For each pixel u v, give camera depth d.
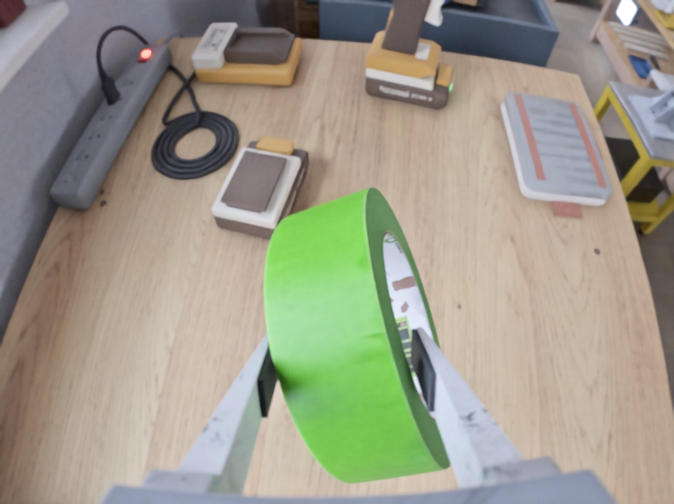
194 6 0.865
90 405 0.363
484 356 0.404
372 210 0.148
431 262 0.457
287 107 0.577
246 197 0.425
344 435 0.120
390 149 0.540
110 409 0.363
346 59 0.639
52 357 0.384
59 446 0.339
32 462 0.328
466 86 0.615
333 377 0.117
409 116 0.574
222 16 1.050
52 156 0.499
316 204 0.492
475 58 0.657
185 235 0.466
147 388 0.377
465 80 0.623
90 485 0.324
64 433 0.346
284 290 0.128
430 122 0.569
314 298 0.123
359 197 0.147
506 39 0.692
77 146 0.489
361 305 0.117
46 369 0.377
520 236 0.478
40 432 0.344
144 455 0.344
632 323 0.423
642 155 1.160
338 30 0.720
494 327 0.420
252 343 0.405
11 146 0.415
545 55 0.705
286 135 0.548
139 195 0.493
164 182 0.504
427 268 0.453
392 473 0.132
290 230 0.146
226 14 1.077
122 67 0.635
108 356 0.390
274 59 0.571
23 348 0.386
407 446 0.119
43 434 0.343
